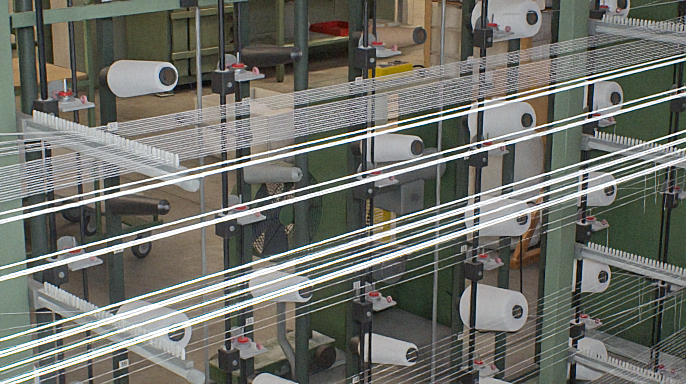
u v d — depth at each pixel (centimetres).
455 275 352.4
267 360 396.5
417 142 296.2
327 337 414.5
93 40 827.9
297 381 315.6
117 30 839.4
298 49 267.2
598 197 357.2
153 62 243.0
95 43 829.5
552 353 298.6
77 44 820.0
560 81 281.5
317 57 954.7
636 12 382.8
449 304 443.2
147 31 820.5
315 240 416.8
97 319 180.2
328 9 970.7
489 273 499.2
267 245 382.3
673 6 373.3
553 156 287.0
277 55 269.2
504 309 336.9
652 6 378.4
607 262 289.8
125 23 842.7
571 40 252.7
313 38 905.3
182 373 166.5
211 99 678.0
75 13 200.5
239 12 231.5
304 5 288.6
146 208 252.5
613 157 399.2
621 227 402.2
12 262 188.8
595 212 408.4
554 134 285.6
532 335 439.1
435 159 424.7
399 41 291.5
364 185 251.6
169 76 244.3
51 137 171.9
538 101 568.1
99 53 254.8
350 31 303.7
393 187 412.6
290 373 407.4
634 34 272.8
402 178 413.5
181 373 166.7
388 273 419.3
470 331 289.0
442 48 327.3
